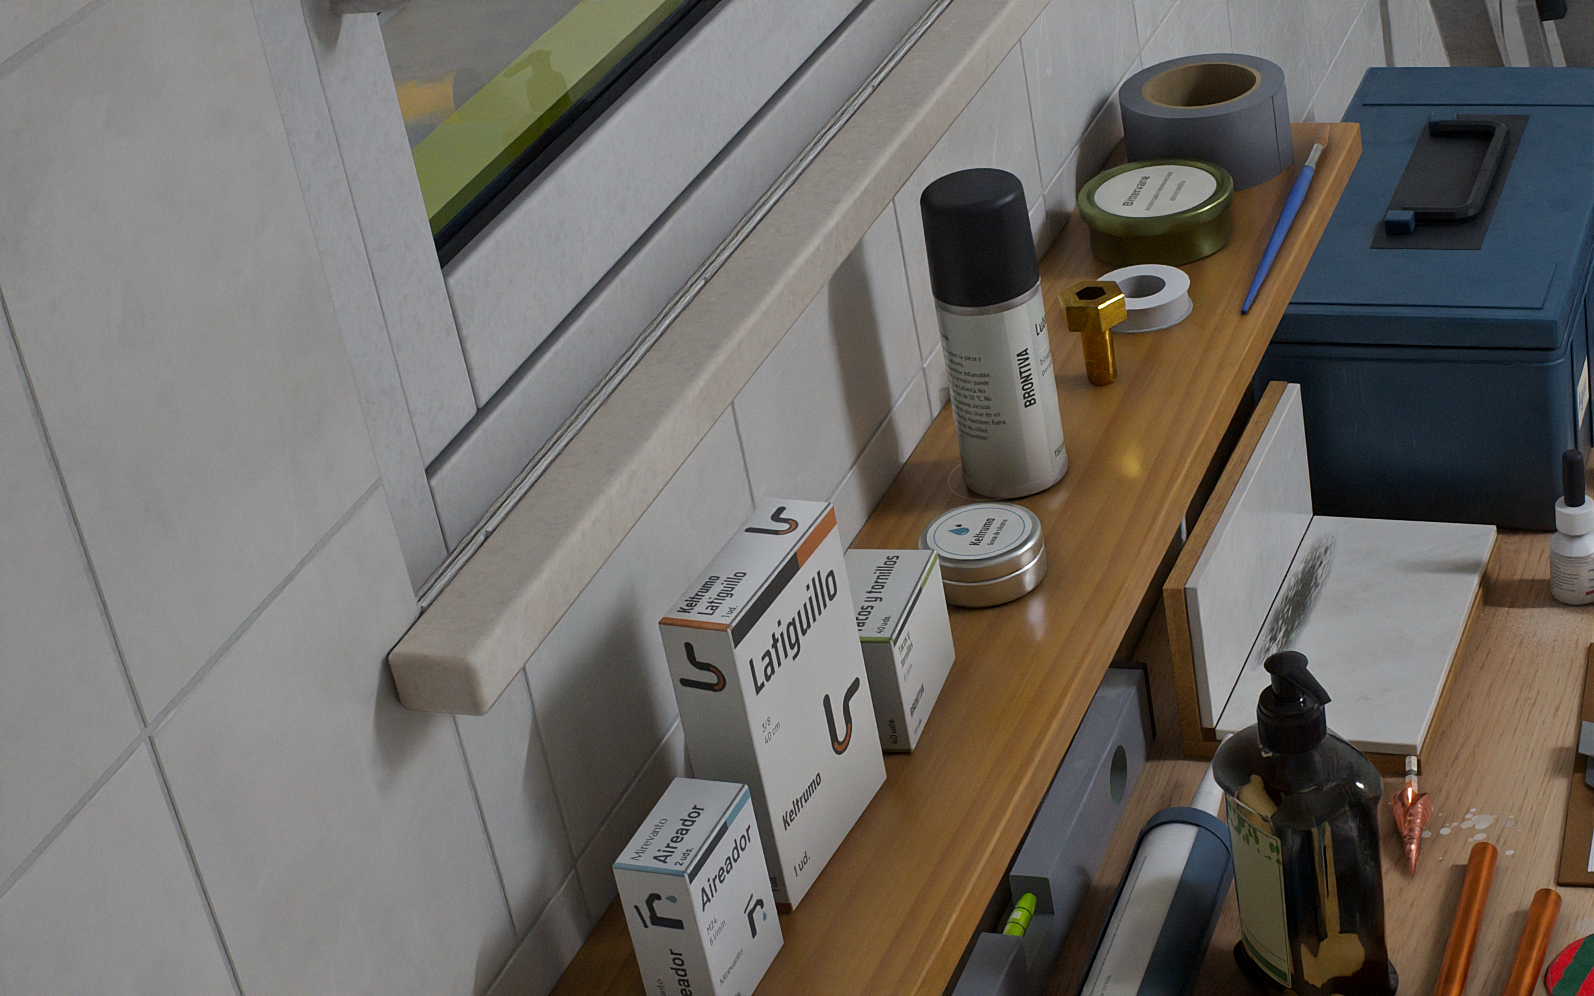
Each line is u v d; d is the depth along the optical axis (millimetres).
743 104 1205
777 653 1051
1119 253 1513
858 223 1218
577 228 1075
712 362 1095
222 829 865
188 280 837
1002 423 1302
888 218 1343
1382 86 2020
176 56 826
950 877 1082
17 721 772
